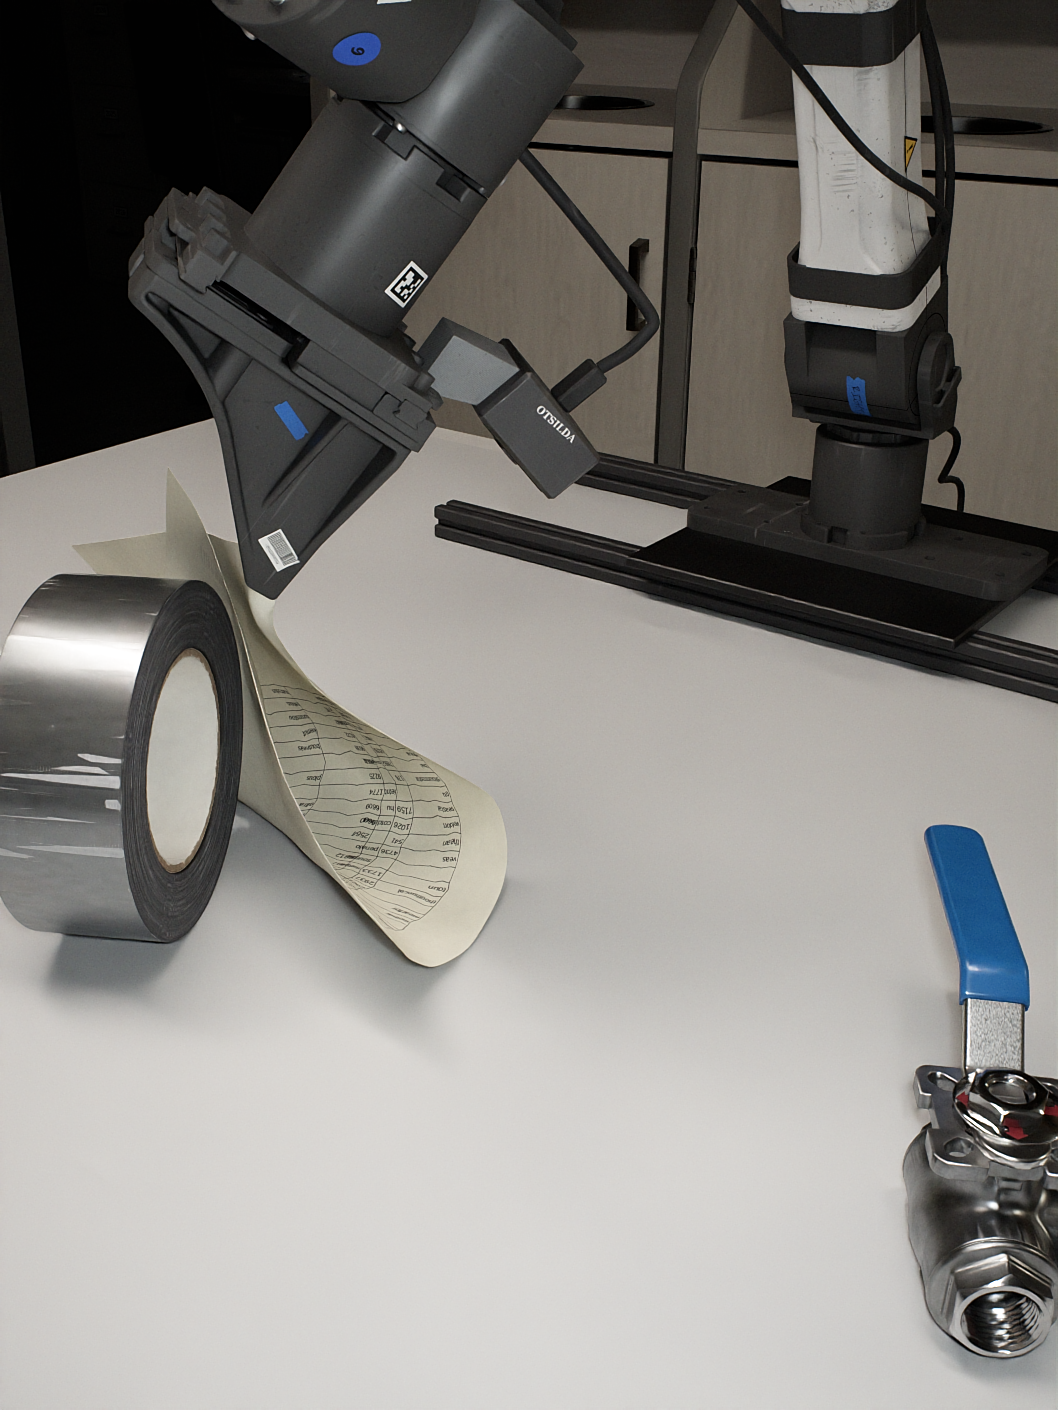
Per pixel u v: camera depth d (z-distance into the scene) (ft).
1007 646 2.607
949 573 2.752
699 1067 1.704
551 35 1.500
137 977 1.841
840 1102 1.654
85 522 3.303
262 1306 1.396
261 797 2.074
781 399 6.385
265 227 1.577
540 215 6.599
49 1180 1.536
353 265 1.562
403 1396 1.311
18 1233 1.472
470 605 2.906
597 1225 1.490
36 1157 1.565
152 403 13.417
